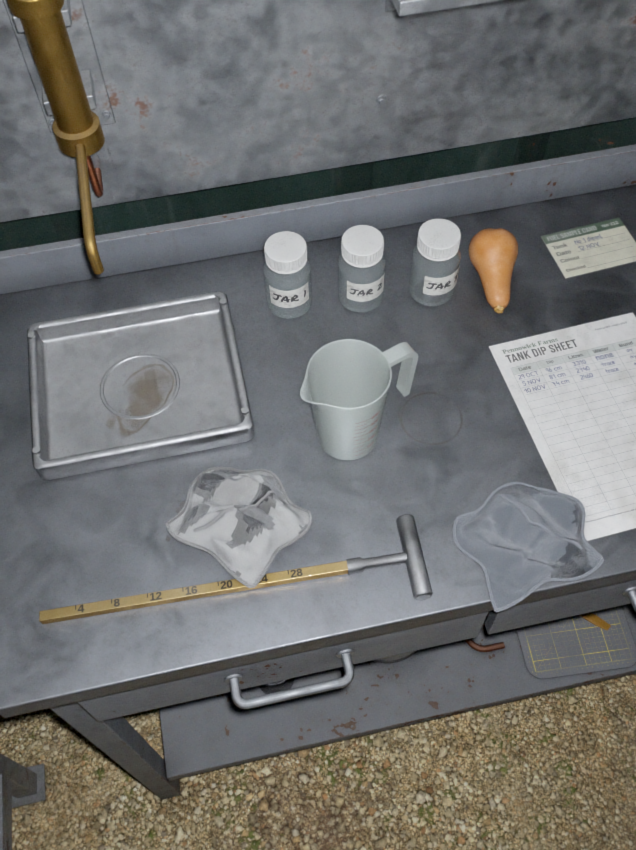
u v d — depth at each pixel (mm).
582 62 1112
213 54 988
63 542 990
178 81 1008
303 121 1095
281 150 1126
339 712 1590
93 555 980
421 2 792
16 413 1087
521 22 1041
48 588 960
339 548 979
